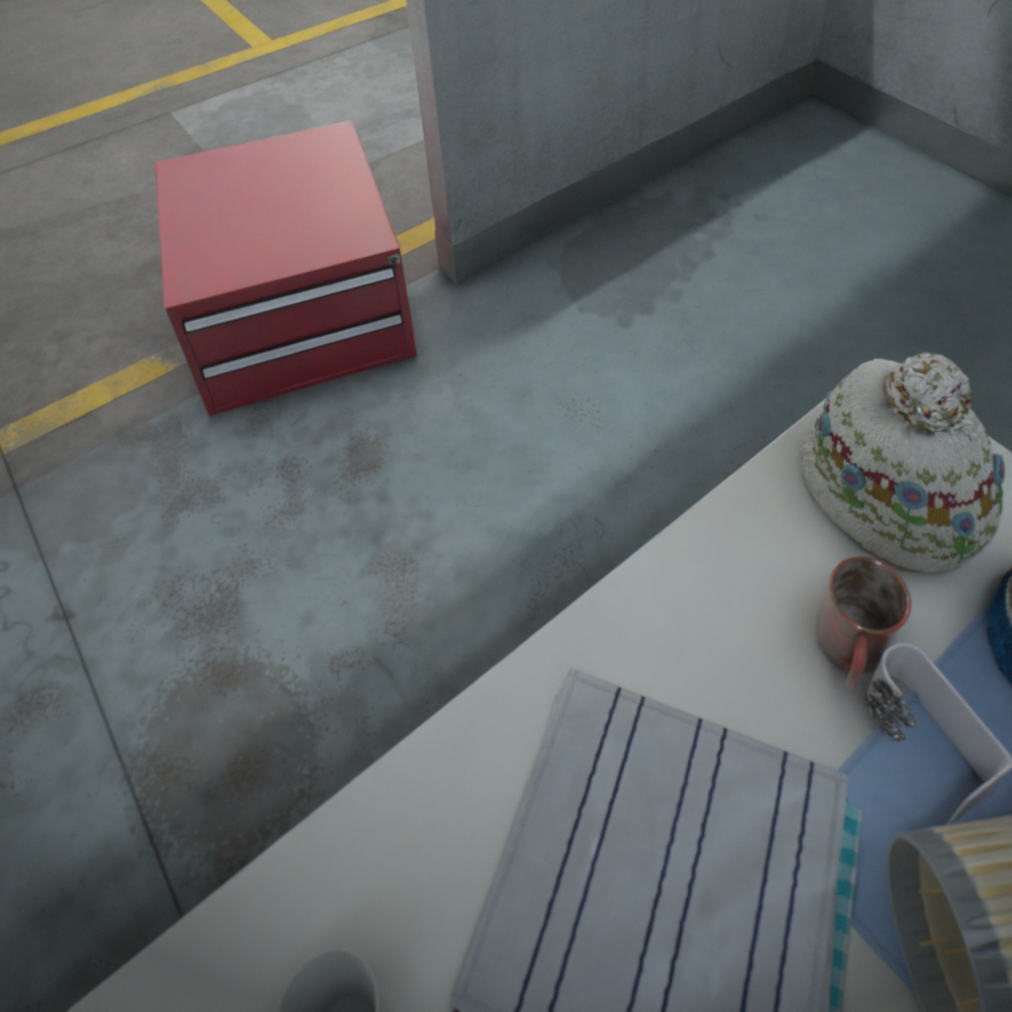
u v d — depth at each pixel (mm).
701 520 1070
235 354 2018
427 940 765
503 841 820
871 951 758
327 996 721
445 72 2050
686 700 913
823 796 842
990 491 964
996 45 2552
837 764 867
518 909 778
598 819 829
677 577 1015
